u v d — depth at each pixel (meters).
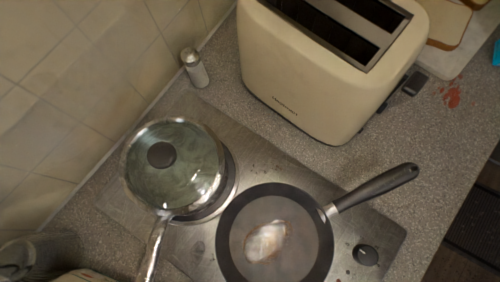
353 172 0.490
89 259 0.464
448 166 0.489
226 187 0.474
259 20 0.346
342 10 0.344
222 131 0.508
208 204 0.435
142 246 0.467
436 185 0.482
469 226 1.338
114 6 0.360
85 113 0.414
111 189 0.486
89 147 0.460
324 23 0.357
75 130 0.417
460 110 0.514
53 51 0.329
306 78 0.359
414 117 0.513
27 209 0.432
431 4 0.541
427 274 1.297
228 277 0.412
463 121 0.508
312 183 0.481
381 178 0.413
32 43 0.308
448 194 0.477
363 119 0.386
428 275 1.295
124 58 0.417
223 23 0.572
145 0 0.393
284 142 0.507
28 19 0.293
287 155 0.494
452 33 0.525
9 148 0.353
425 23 0.338
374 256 0.425
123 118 0.486
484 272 1.296
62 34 0.327
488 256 1.306
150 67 0.471
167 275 0.455
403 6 0.344
